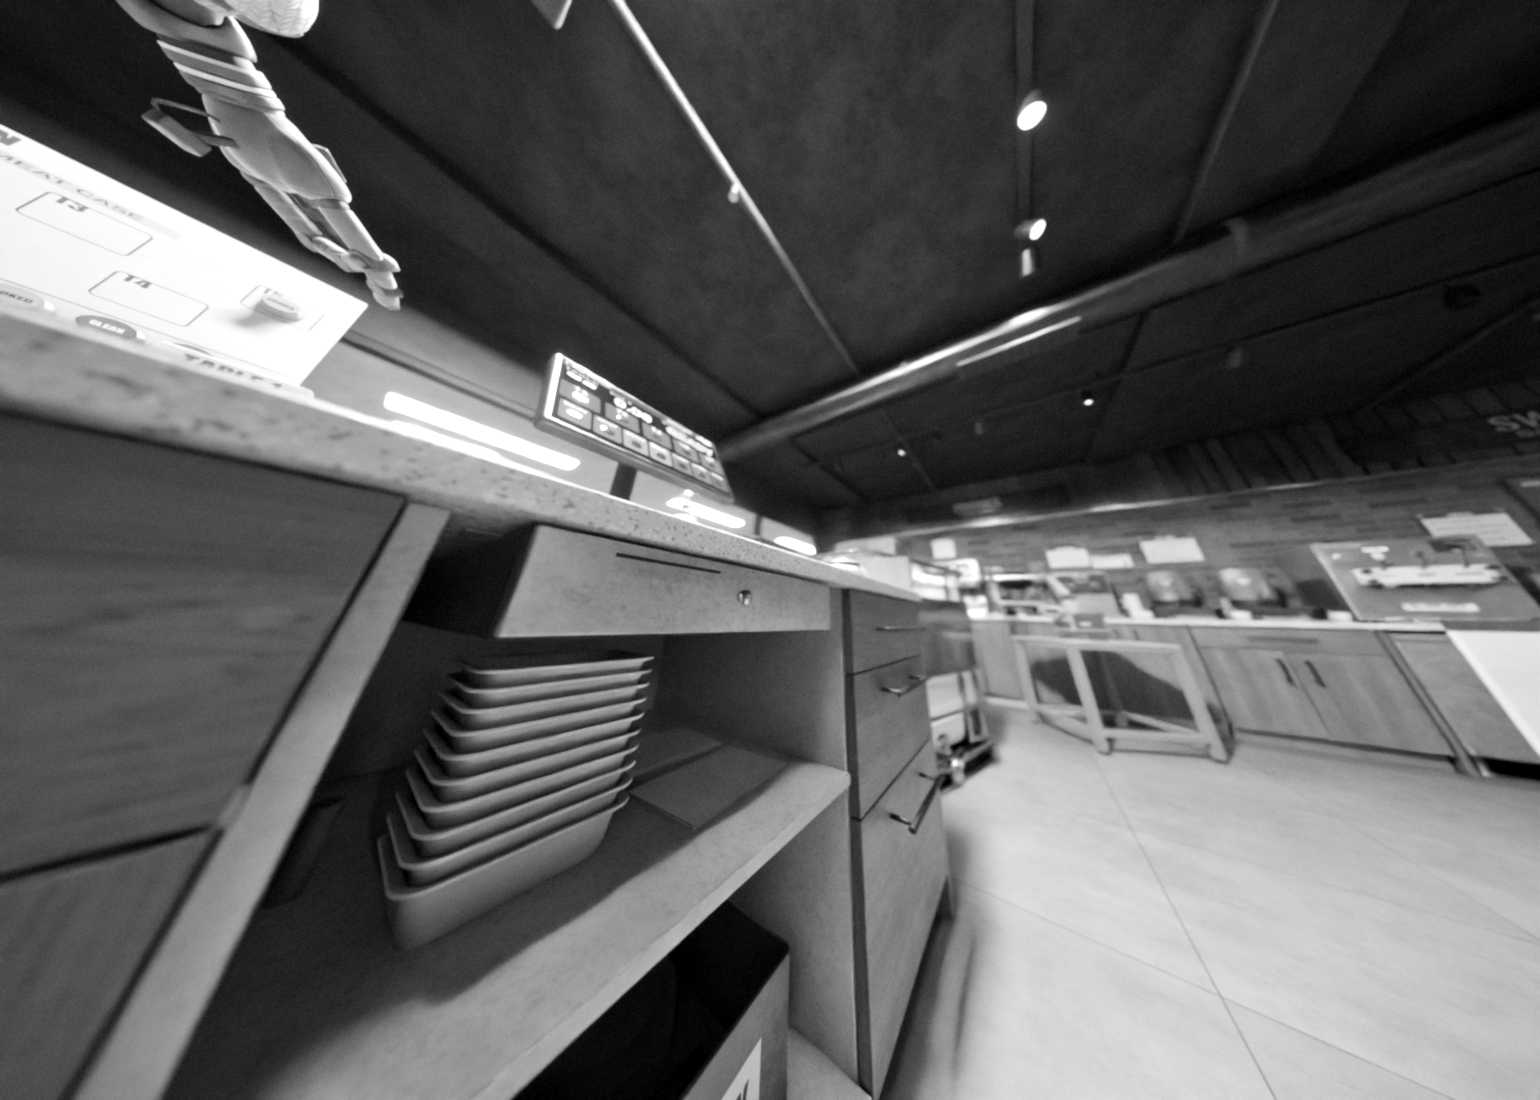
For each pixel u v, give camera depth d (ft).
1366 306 5.098
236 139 1.077
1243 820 3.523
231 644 0.399
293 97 3.405
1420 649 5.345
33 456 0.335
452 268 5.289
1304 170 3.710
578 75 3.346
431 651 1.692
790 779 1.514
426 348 5.578
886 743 1.916
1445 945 2.160
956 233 4.602
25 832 0.303
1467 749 4.886
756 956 1.383
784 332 6.283
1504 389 6.917
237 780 0.385
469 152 3.936
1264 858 2.940
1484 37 2.979
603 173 4.088
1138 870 2.746
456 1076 0.521
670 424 2.149
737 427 9.099
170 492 0.388
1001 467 11.407
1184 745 5.764
